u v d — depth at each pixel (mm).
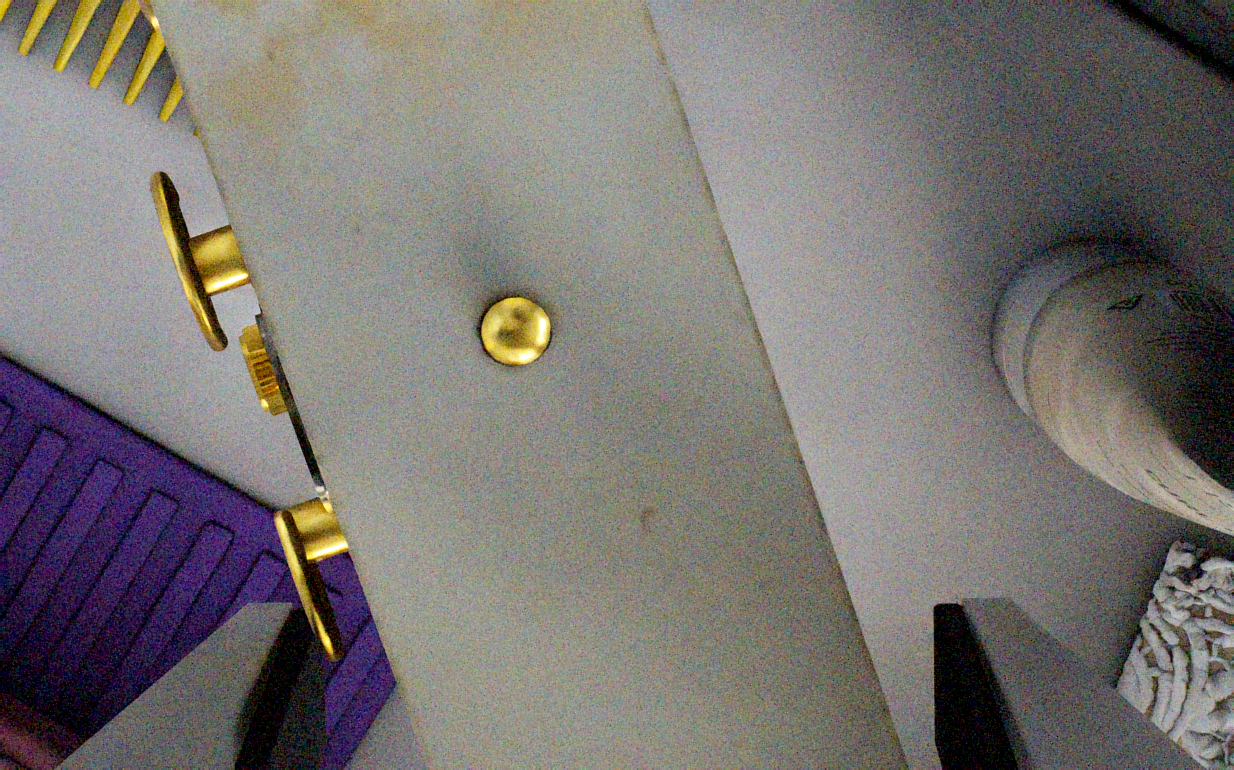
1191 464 410
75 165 546
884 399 556
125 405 553
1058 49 547
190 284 186
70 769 174
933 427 557
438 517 178
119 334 551
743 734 180
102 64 540
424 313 176
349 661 556
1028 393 527
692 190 176
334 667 558
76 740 550
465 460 177
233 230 175
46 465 549
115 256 549
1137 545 561
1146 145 550
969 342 555
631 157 176
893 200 551
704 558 179
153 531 552
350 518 177
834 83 547
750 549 179
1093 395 473
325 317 176
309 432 177
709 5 545
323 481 186
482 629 178
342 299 176
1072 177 551
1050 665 190
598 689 179
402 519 177
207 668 195
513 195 176
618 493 178
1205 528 561
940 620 205
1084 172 551
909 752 565
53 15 542
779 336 554
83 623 554
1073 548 561
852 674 180
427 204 176
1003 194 551
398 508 177
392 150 175
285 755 191
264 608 211
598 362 177
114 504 552
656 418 178
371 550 178
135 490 552
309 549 198
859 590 561
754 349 178
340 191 175
